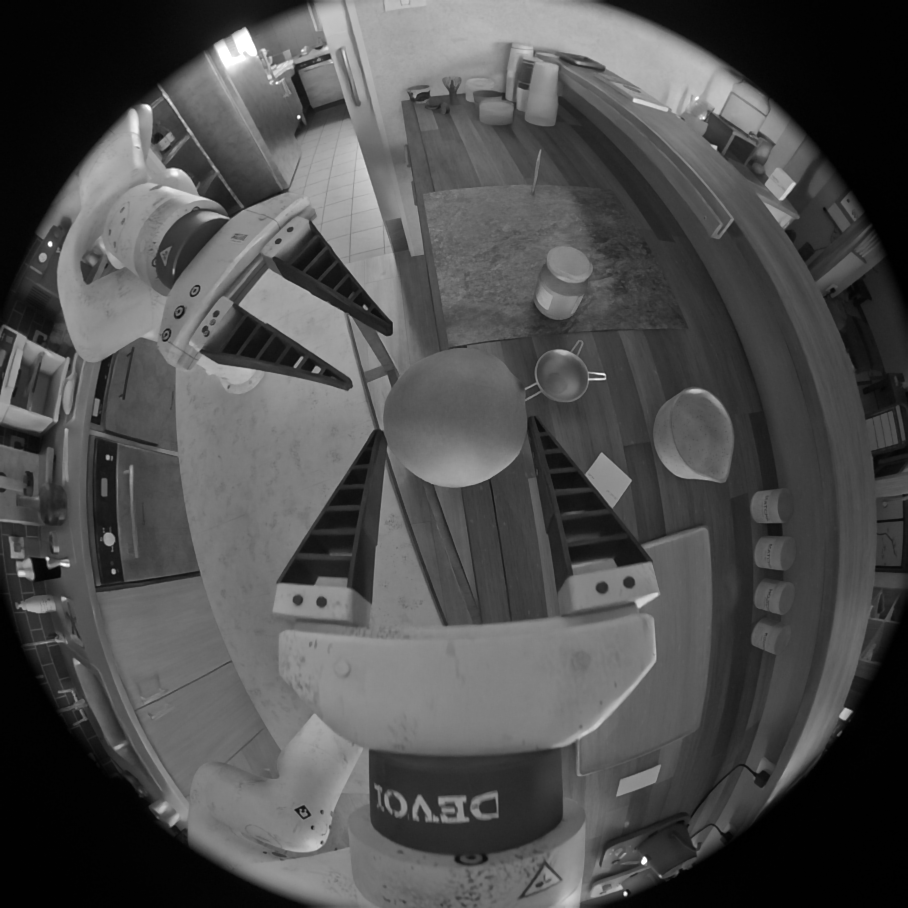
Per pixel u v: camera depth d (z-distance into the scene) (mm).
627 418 428
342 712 75
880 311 691
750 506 392
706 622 363
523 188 509
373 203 1624
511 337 453
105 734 328
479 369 136
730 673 345
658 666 360
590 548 113
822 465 221
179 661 713
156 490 839
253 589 463
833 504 200
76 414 512
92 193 80
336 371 151
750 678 335
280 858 99
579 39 338
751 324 396
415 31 342
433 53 444
